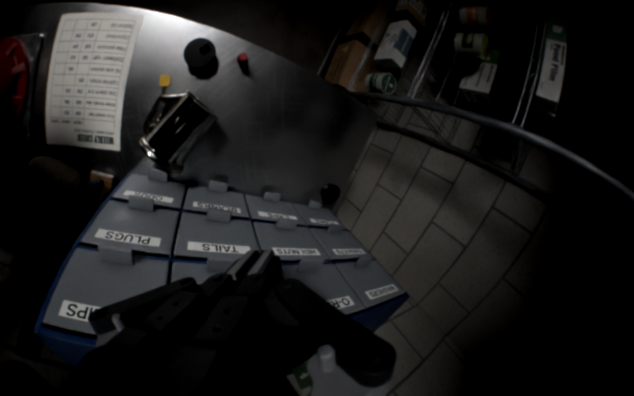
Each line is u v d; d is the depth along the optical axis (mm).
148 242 194
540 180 428
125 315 50
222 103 330
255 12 782
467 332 555
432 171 832
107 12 111
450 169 757
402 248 909
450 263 697
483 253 590
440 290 706
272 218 404
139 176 297
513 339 394
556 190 372
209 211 292
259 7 771
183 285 77
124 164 281
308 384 253
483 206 618
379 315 309
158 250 195
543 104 240
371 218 1105
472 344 519
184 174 363
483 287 558
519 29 391
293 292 72
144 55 205
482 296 552
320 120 448
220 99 324
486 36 365
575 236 293
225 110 340
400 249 917
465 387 377
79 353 61
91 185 213
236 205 385
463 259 654
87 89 166
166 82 253
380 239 1029
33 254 142
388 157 1064
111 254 136
